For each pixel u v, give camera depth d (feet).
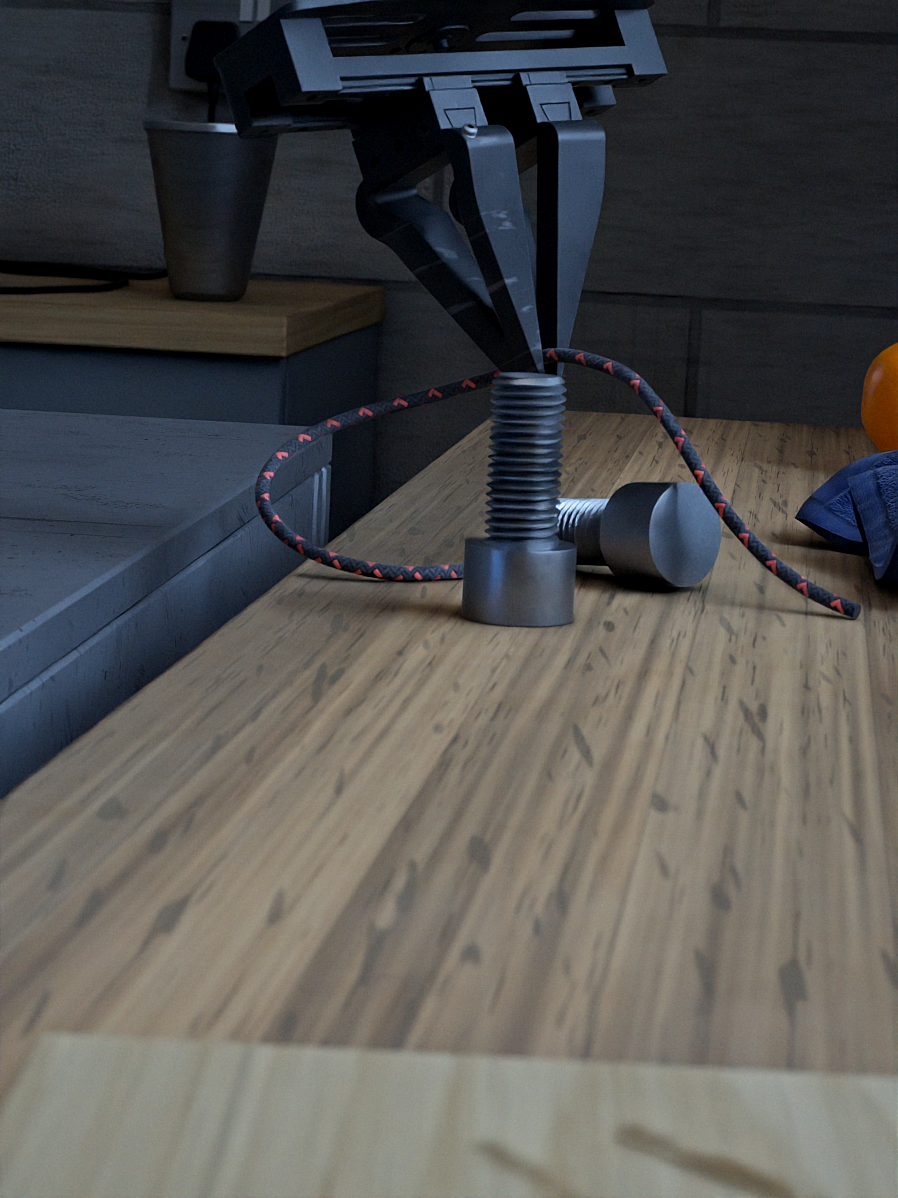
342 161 7.920
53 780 1.793
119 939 1.450
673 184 7.813
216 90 7.753
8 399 6.654
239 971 1.405
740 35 7.729
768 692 2.201
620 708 2.110
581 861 1.653
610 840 1.706
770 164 7.772
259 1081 1.095
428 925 1.503
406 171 2.740
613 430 4.189
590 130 2.780
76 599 2.583
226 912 1.509
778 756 1.968
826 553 2.991
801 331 7.830
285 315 6.494
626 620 2.506
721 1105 1.092
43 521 3.045
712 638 2.434
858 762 1.961
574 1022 1.348
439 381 7.980
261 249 7.987
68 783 1.787
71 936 1.451
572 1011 1.365
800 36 7.709
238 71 2.658
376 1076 1.107
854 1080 1.129
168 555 2.994
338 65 2.633
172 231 6.814
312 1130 1.044
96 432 3.949
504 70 2.774
